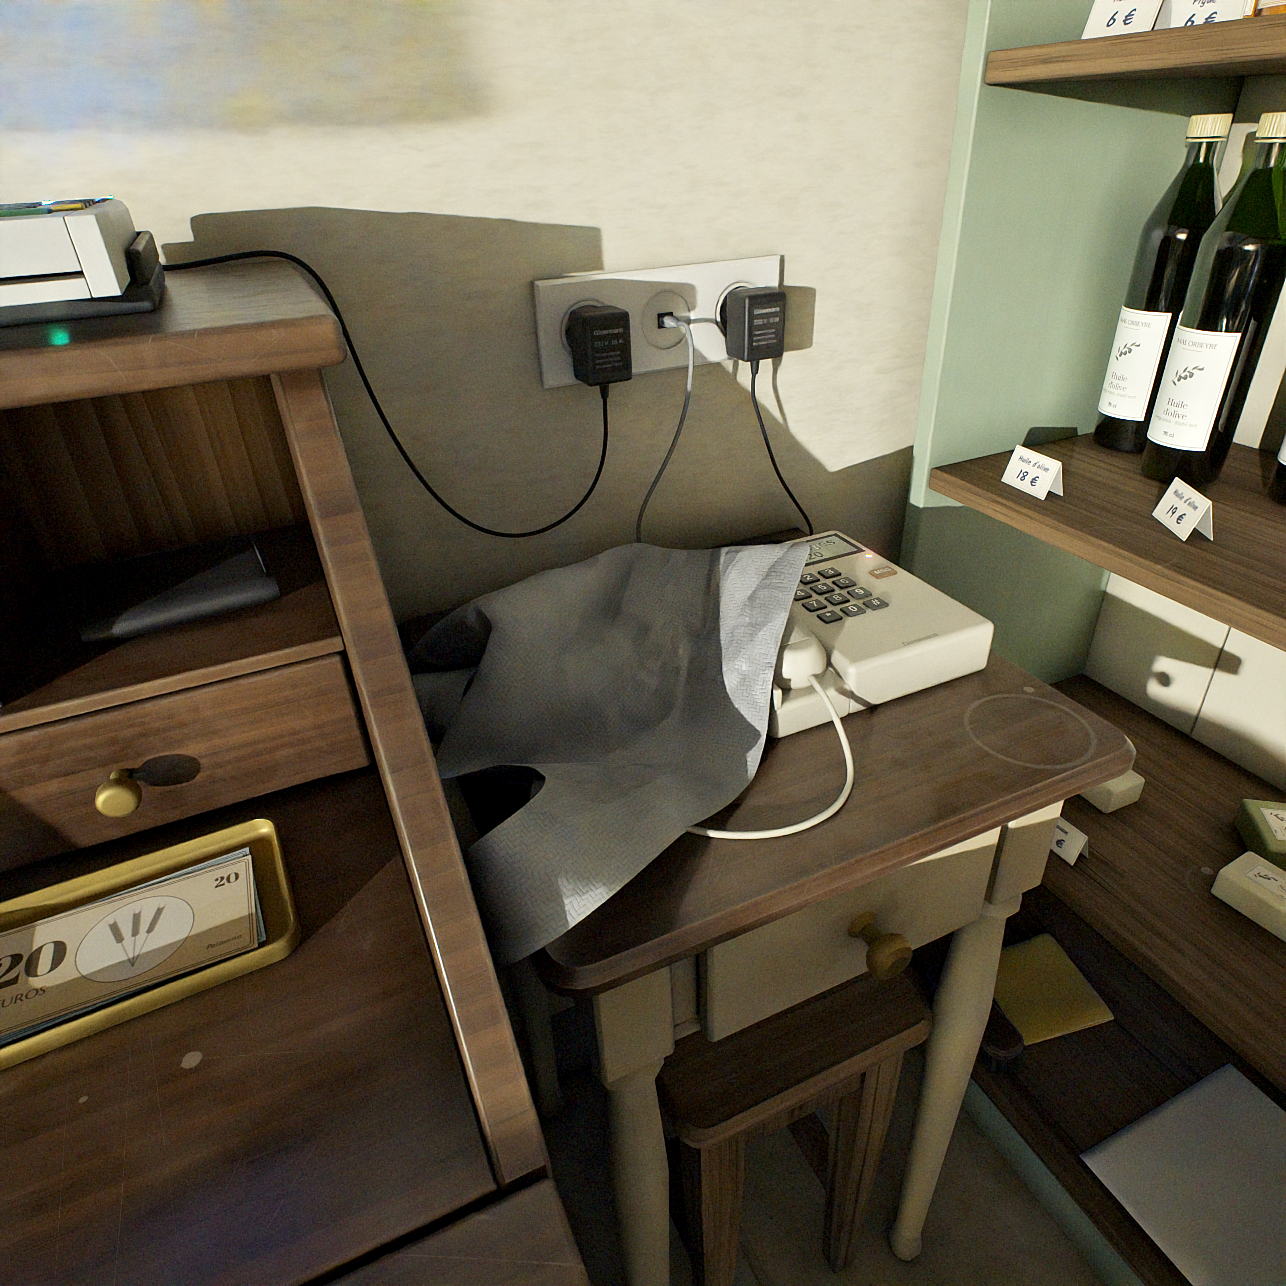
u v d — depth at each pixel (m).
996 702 0.600
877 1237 0.970
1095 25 0.611
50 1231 0.324
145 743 0.482
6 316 0.384
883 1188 1.014
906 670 0.594
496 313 0.660
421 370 0.656
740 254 0.722
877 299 0.799
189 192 0.546
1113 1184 0.914
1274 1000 0.700
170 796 0.503
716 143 0.671
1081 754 0.547
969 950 0.677
